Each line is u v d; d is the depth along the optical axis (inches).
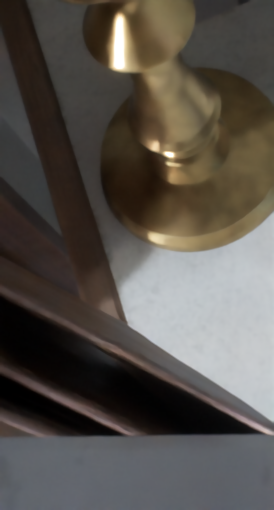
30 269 22.60
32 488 2.83
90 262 13.88
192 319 13.13
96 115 14.77
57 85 15.18
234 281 13.16
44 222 21.42
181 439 3.25
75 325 3.97
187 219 13.11
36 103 15.16
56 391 3.98
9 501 2.75
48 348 5.48
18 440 3.28
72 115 14.90
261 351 12.70
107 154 13.88
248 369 12.66
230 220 12.98
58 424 4.17
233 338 12.87
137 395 5.67
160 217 13.25
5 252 21.00
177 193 13.21
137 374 7.77
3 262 6.78
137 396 5.59
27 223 19.79
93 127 14.71
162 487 2.82
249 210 12.96
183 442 3.21
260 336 12.78
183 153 12.53
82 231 14.10
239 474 2.91
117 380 5.99
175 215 13.17
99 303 13.60
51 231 21.85
